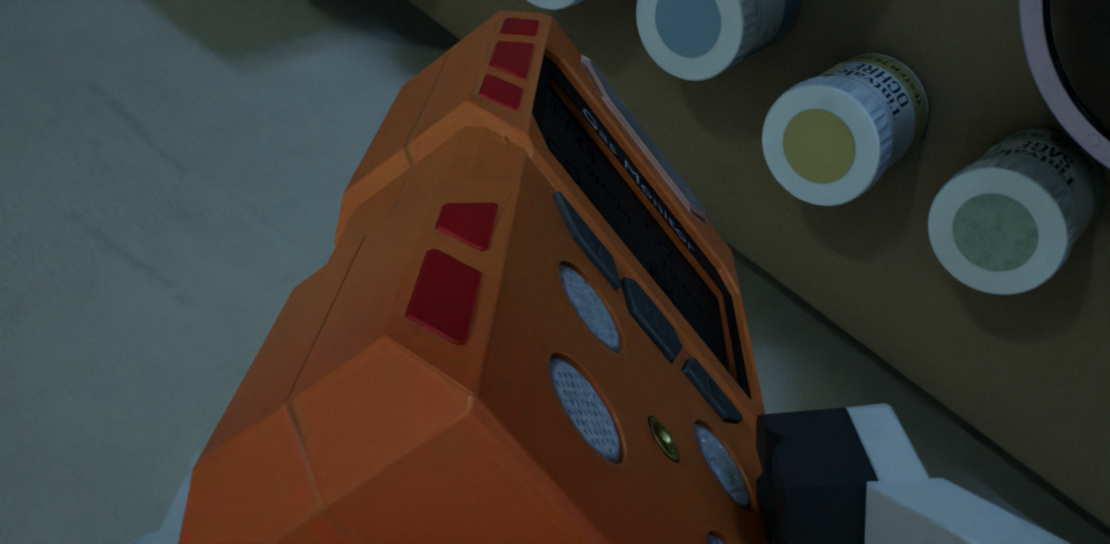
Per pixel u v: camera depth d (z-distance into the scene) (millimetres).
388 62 655
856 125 475
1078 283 507
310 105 605
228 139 566
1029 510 571
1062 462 541
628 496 112
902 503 121
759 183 575
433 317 106
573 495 102
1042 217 448
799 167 496
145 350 463
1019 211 452
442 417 98
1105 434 525
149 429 439
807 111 484
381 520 101
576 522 101
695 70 507
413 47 673
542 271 129
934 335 553
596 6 590
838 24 524
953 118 511
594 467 109
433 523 101
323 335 115
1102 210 491
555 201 152
